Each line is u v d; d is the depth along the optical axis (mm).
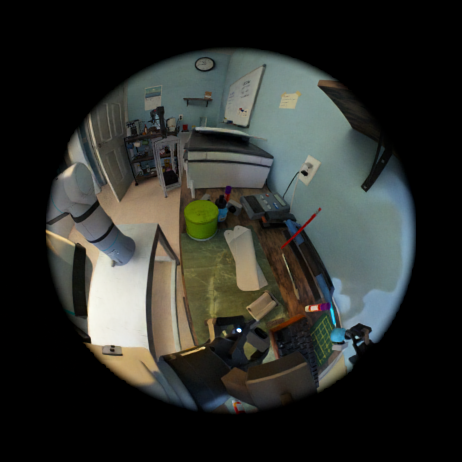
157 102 776
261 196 439
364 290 159
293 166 407
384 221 115
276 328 188
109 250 266
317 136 246
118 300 252
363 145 112
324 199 308
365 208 170
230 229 360
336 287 266
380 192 114
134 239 424
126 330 195
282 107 314
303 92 174
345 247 247
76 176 80
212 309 215
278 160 484
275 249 346
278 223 410
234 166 406
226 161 379
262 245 346
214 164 377
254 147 440
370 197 148
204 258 287
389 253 99
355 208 202
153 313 636
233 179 458
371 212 153
